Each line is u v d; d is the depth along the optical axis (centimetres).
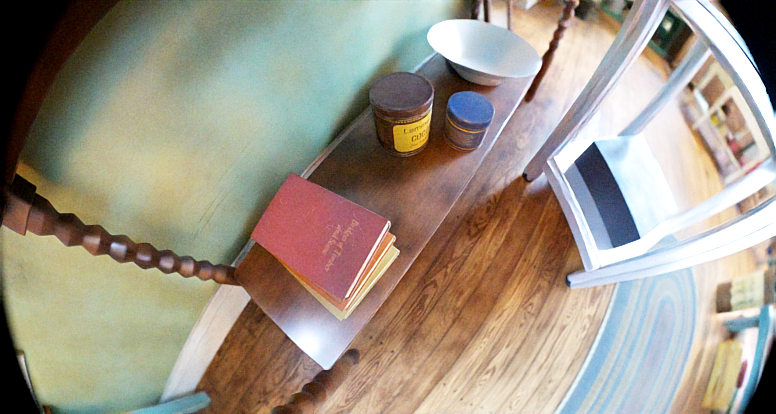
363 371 52.7
